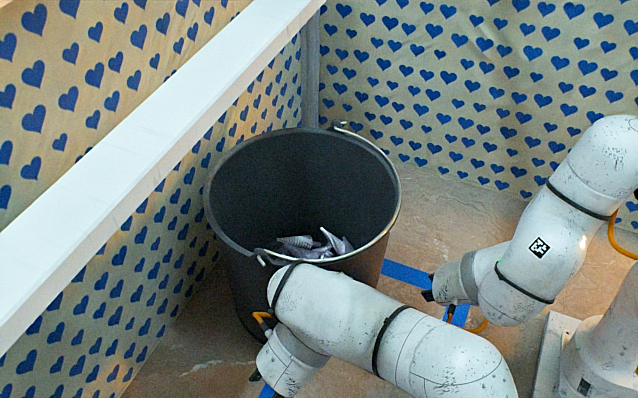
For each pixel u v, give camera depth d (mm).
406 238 1183
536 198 714
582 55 1010
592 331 924
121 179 289
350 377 972
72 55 627
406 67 1165
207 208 862
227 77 350
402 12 1091
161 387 954
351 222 1087
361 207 1045
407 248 1165
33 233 264
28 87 585
